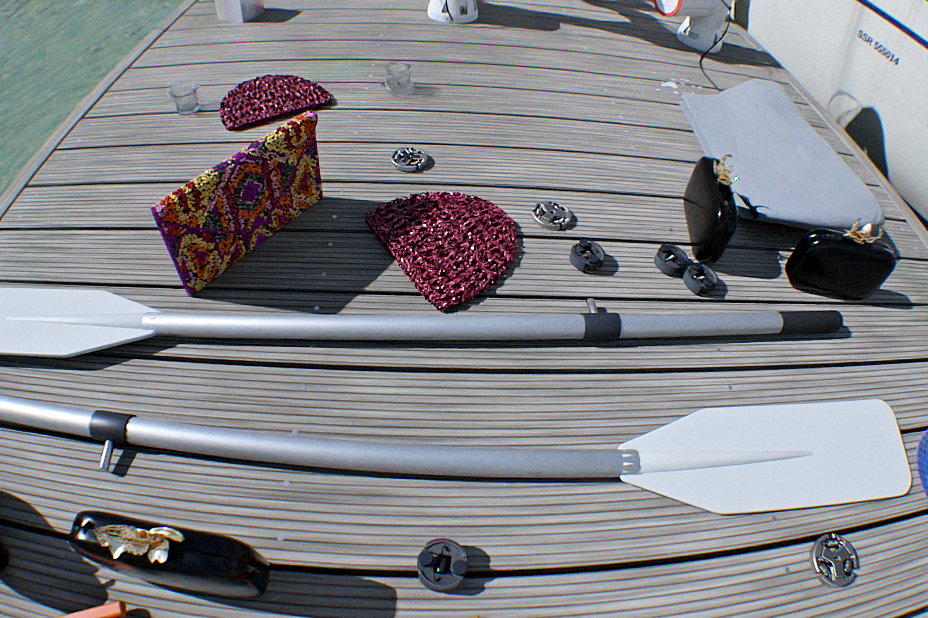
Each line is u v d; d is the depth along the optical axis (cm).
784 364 69.6
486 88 115.6
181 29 135.7
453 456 54.7
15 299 65.5
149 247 76.4
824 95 193.4
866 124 174.4
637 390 65.4
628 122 110.6
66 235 76.9
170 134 97.6
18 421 52.2
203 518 50.5
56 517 47.6
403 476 56.1
